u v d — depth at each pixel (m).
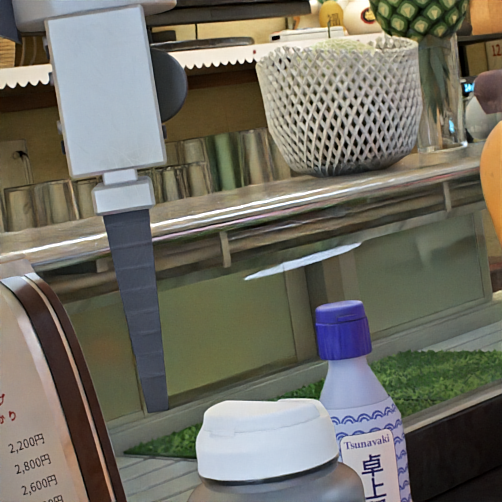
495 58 3.932
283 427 0.565
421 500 1.265
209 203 1.359
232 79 3.180
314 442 0.567
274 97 1.513
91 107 0.600
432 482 1.278
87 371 1.042
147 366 0.630
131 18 0.599
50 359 1.023
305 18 3.142
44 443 0.997
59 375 1.024
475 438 1.327
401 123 1.500
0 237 1.321
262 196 1.338
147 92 0.601
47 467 0.994
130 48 0.599
